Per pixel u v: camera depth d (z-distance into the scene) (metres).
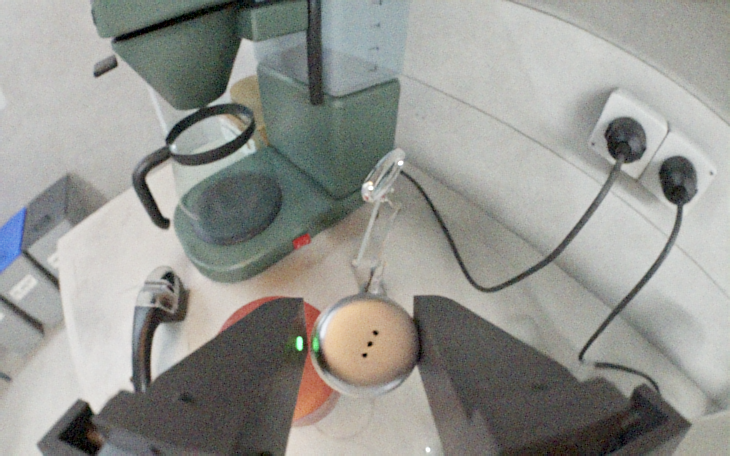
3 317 0.643
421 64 0.390
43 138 0.830
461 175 0.455
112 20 0.112
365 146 0.361
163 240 0.382
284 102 0.355
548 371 0.070
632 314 0.331
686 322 0.261
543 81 0.285
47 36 0.584
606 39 0.206
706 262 0.217
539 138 0.329
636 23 0.173
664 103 0.194
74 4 0.606
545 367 0.071
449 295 0.366
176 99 0.219
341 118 0.305
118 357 0.264
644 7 0.157
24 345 0.789
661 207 0.246
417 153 0.498
